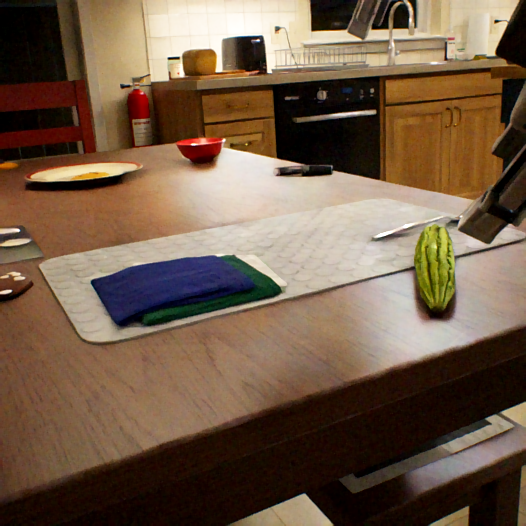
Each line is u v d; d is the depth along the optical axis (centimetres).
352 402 42.0
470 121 344.7
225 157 150.4
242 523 135.9
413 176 334.7
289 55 351.9
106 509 39.6
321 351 46.3
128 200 106.3
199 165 140.3
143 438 36.7
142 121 309.8
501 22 420.2
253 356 46.2
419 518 81.0
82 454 35.5
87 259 72.5
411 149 329.7
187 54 285.0
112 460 34.8
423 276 53.3
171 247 75.3
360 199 96.0
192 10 320.2
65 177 132.0
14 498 32.4
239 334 50.1
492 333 47.6
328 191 103.4
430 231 61.7
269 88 284.7
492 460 80.3
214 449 37.5
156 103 317.3
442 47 400.9
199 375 43.8
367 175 321.1
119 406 40.4
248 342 48.6
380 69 306.6
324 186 107.8
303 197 100.0
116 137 317.9
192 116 275.8
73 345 50.0
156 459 35.8
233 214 91.4
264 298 56.9
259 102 281.9
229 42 305.9
